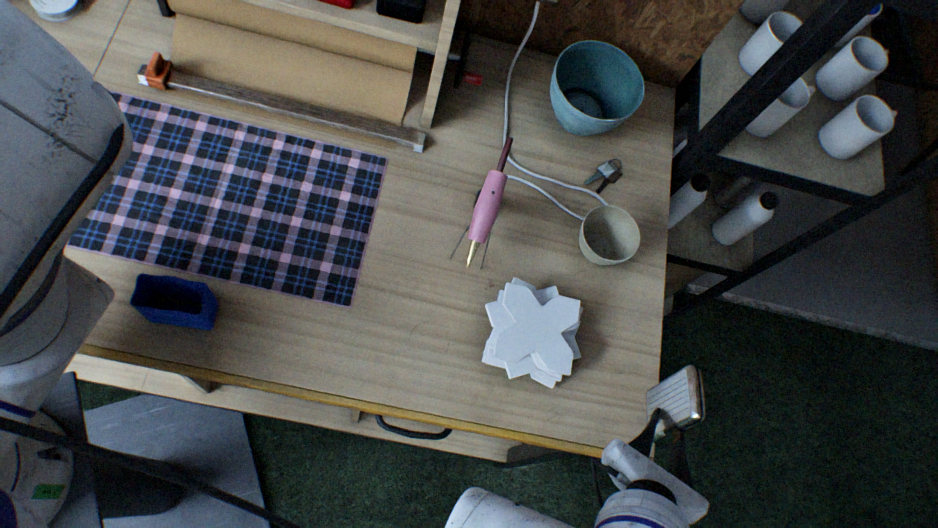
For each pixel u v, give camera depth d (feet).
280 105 3.425
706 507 2.381
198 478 5.382
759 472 6.417
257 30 3.368
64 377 3.009
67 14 3.402
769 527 6.259
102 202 3.120
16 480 2.513
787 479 6.471
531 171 3.650
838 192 3.887
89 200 0.854
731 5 3.395
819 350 7.048
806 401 6.800
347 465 5.718
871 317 7.335
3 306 0.739
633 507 2.127
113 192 3.147
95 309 2.492
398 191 3.449
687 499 2.360
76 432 2.942
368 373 3.097
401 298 3.254
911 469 6.766
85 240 3.044
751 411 6.626
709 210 5.299
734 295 7.064
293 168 3.374
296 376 3.027
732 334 6.905
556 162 3.702
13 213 0.729
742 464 6.433
